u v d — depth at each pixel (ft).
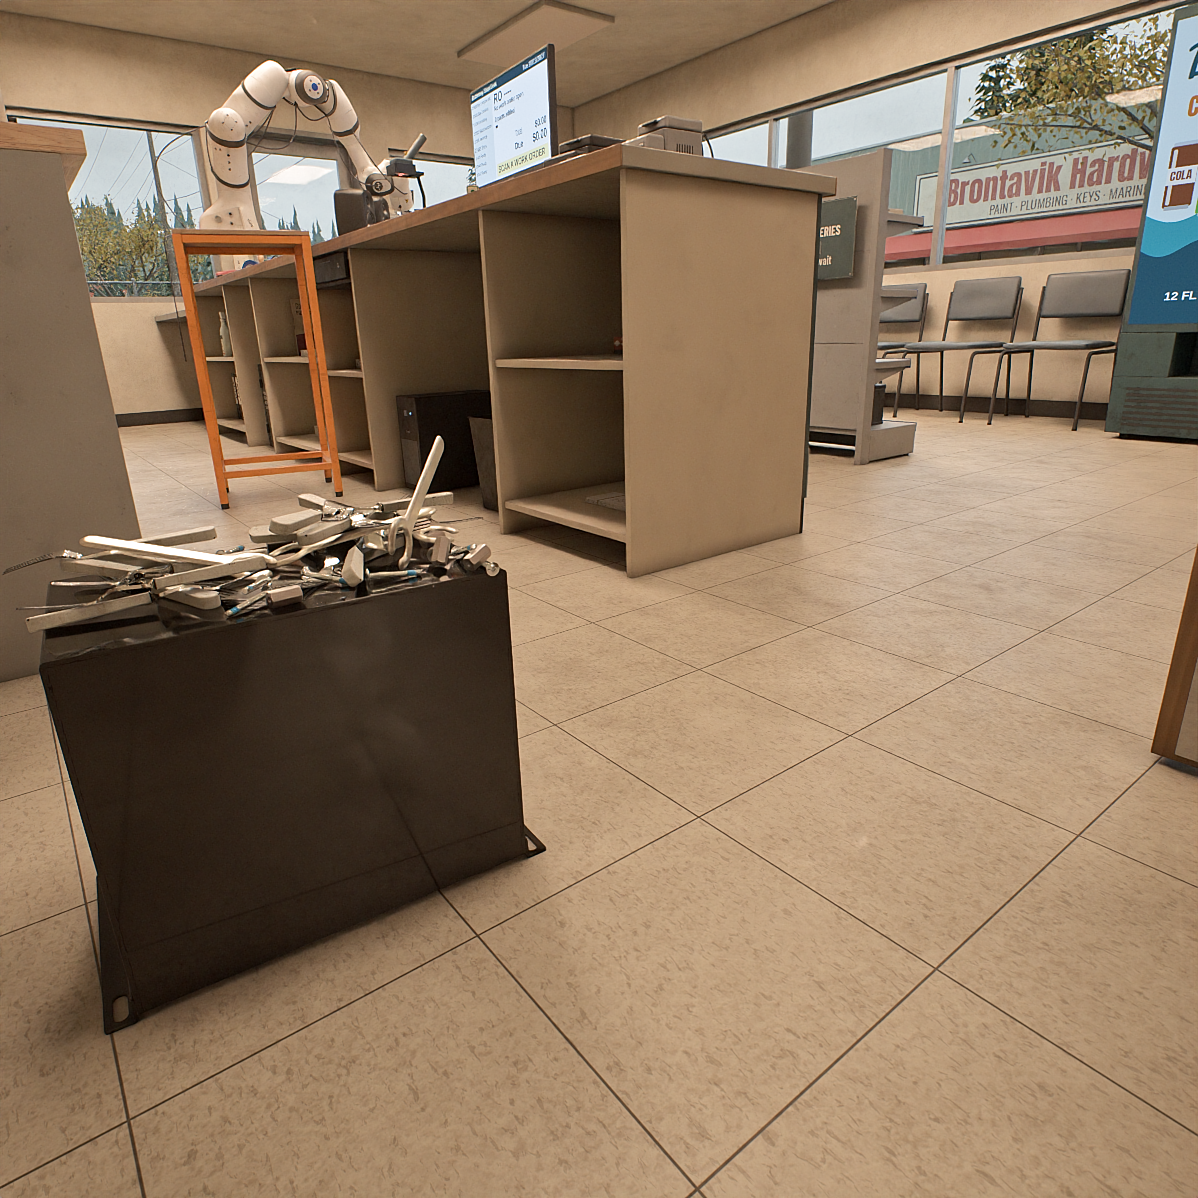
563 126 24.630
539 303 7.127
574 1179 1.737
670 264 5.524
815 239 6.398
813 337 6.670
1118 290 13.707
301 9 16.642
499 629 2.515
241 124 8.288
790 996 2.204
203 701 2.060
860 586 5.677
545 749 3.572
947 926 2.441
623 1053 2.044
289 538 2.654
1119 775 3.218
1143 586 5.489
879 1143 1.793
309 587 2.338
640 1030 2.111
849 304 10.352
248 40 18.231
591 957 2.366
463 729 2.536
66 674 1.866
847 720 3.748
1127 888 2.574
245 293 13.911
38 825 3.103
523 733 3.722
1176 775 3.203
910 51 16.033
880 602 5.335
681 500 6.148
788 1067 1.989
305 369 13.150
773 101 18.872
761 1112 1.875
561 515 6.735
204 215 8.546
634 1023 2.133
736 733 3.661
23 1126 1.885
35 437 4.296
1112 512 7.632
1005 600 5.298
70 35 16.827
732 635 4.839
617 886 2.670
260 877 2.274
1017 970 2.263
